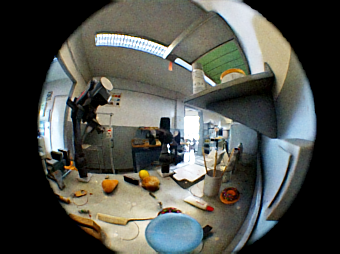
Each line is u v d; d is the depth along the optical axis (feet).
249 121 0.671
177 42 1.175
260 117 0.553
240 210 0.369
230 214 0.382
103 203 0.383
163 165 1.578
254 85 0.456
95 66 2.910
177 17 1.222
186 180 1.352
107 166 4.719
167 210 0.530
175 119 8.967
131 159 6.173
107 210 0.315
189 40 1.090
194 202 0.710
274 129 0.399
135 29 1.578
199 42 1.110
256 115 0.595
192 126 23.306
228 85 0.619
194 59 1.714
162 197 0.863
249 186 0.732
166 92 8.654
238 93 0.695
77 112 0.299
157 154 7.730
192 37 0.994
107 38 1.322
